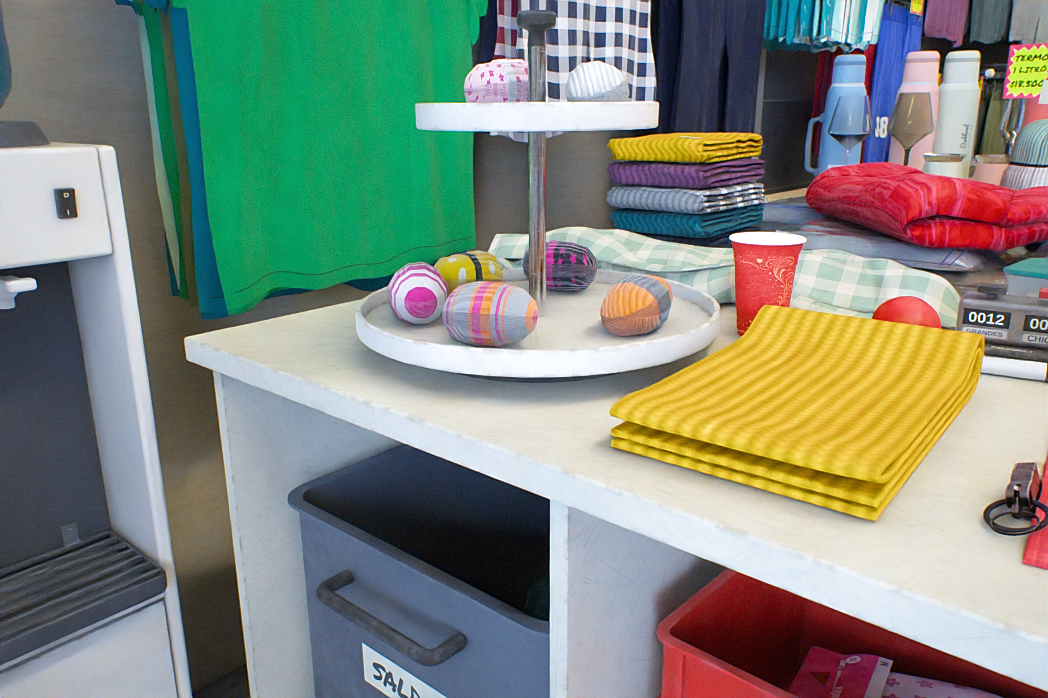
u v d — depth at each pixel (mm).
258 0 1040
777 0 2139
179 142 1068
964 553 472
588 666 680
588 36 1555
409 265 839
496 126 713
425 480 1158
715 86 1967
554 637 656
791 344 753
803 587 476
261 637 1040
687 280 1062
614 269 1109
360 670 967
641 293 771
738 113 2069
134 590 947
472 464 646
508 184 1830
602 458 601
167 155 1089
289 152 1117
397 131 1246
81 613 905
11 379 962
